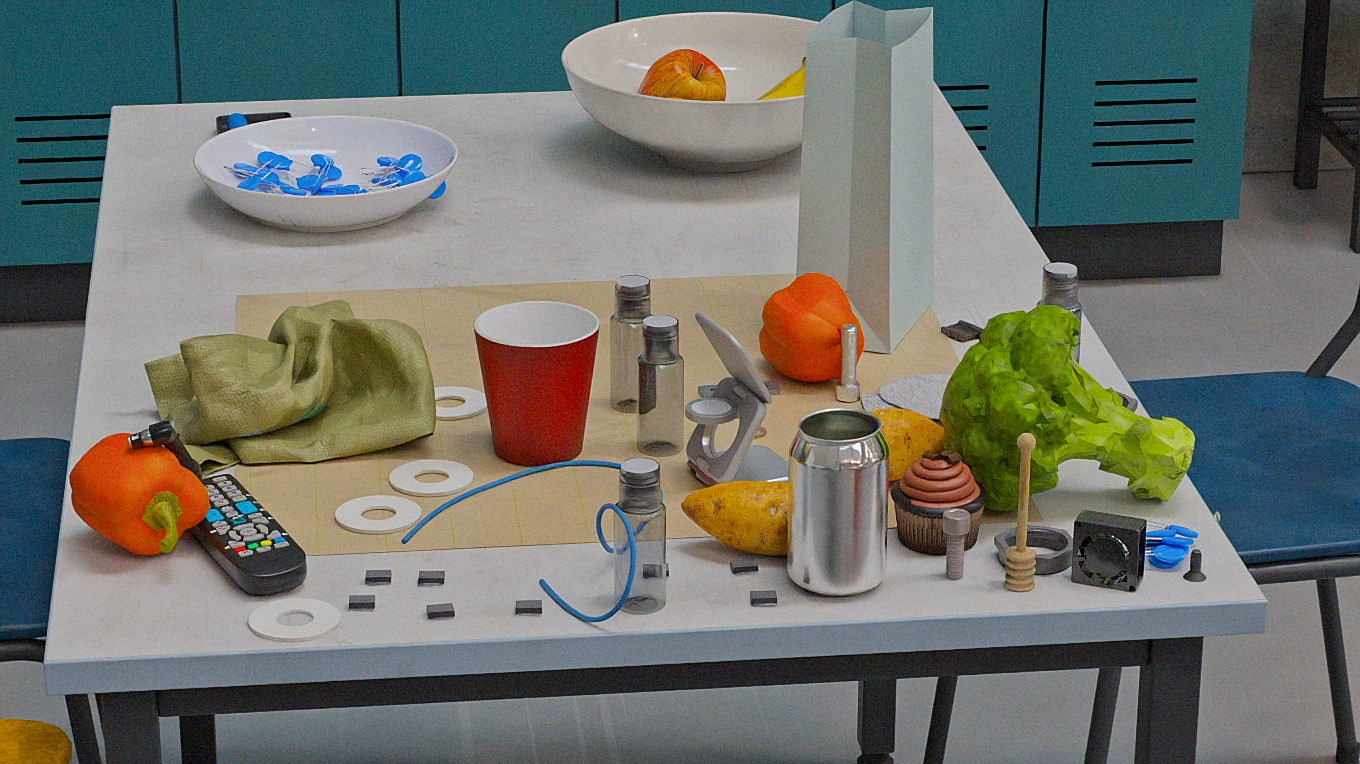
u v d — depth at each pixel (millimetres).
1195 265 4999
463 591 2274
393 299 2787
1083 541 2295
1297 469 3177
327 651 2197
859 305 2676
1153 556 2314
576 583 2286
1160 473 2379
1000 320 2373
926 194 2724
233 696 2245
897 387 2599
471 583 2286
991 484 2357
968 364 2367
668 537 2353
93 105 4663
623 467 2218
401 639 2207
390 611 2246
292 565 2262
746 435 2401
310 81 4687
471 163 3118
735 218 2978
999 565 2314
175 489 2299
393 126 3083
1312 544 3023
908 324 2718
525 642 2211
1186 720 2328
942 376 2626
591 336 2438
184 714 2245
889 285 2653
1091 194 4885
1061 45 4796
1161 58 4821
